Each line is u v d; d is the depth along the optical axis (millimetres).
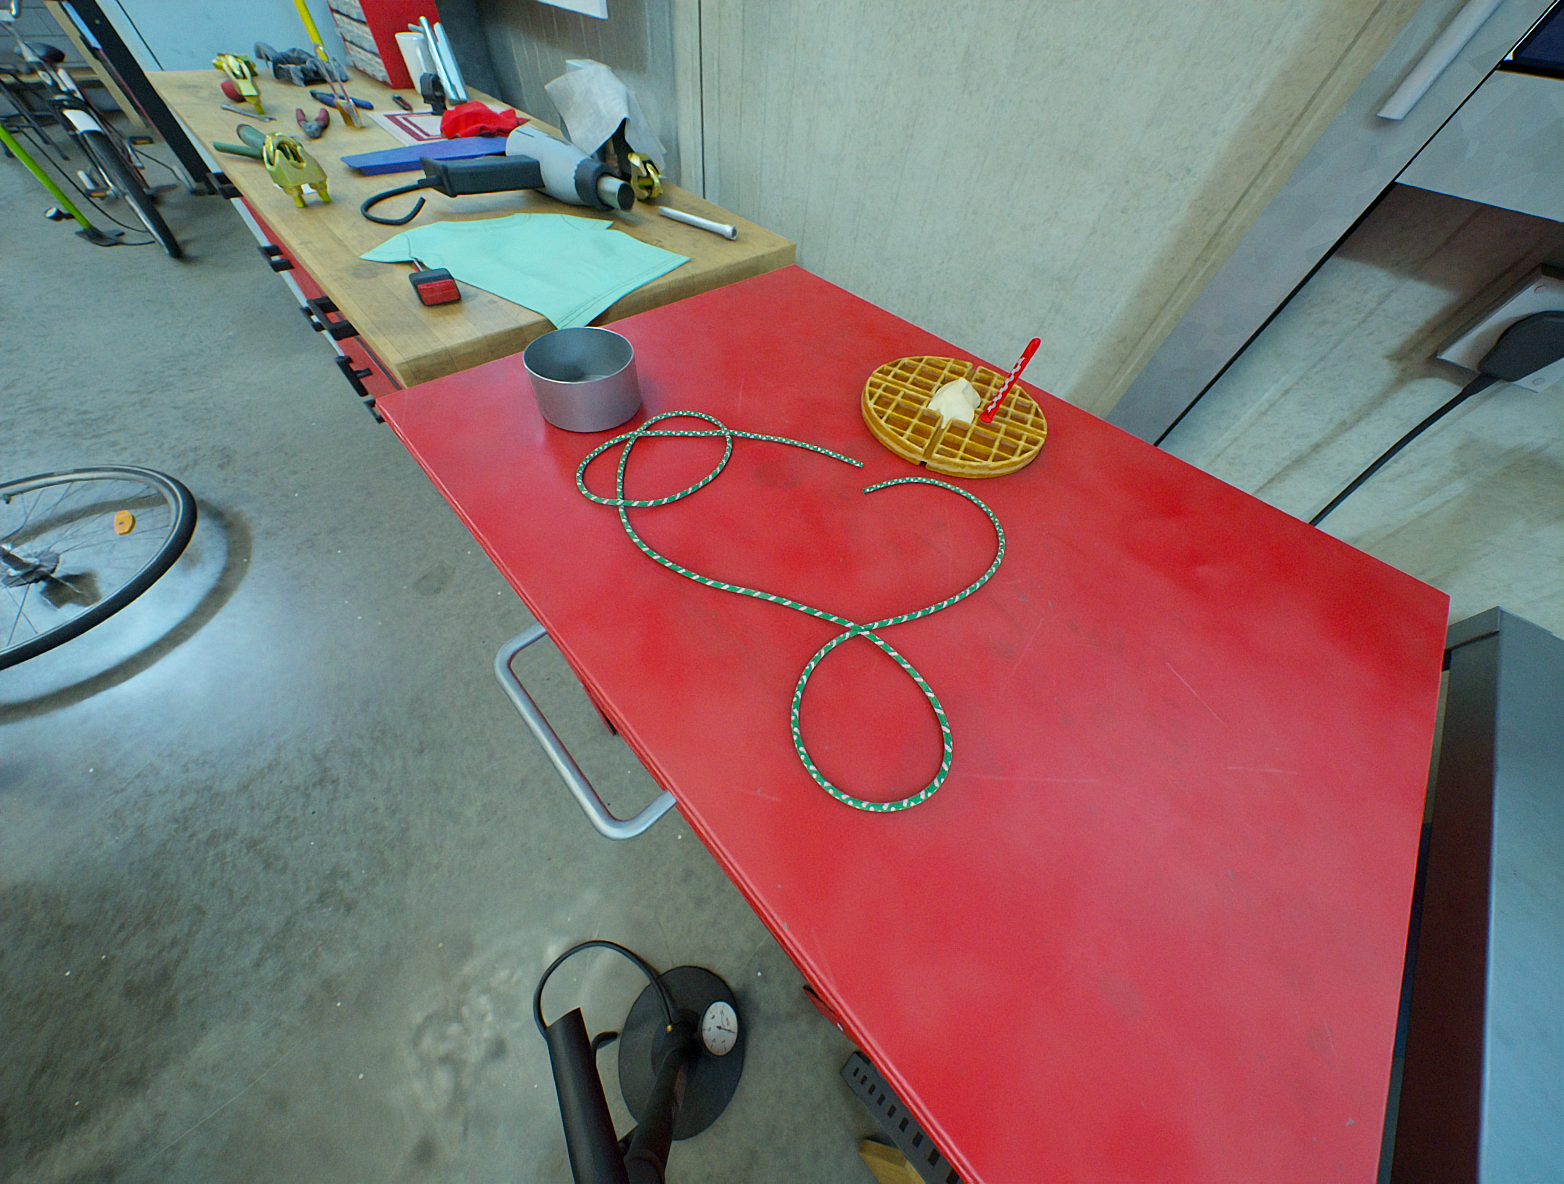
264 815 968
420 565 1356
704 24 848
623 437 412
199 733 1051
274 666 1152
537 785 1039
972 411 448
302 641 1195
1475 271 436
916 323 851
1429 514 532
